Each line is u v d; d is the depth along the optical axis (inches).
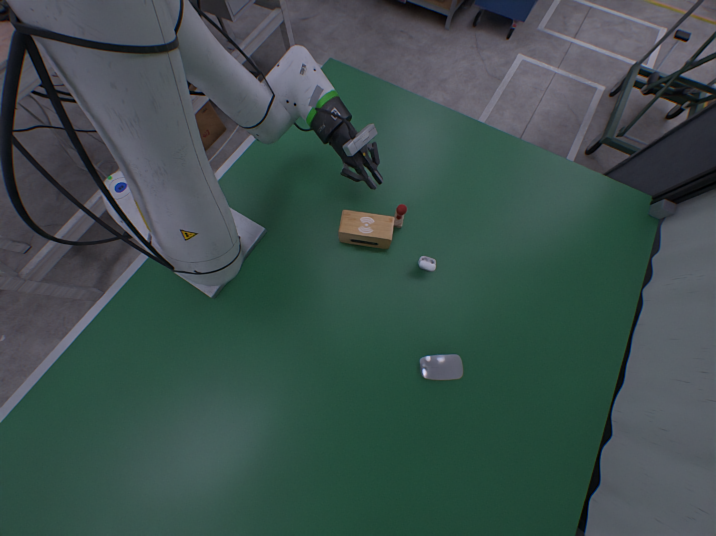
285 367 22.84
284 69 19.46
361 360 22.99
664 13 80.75
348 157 23.18
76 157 64.28
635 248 26.19
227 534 19.18
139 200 11.28
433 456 20.67
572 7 81.78
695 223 23.87
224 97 17.11
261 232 26.23
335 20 80.26
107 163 63.62
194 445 21.00
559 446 20.82
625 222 27.12
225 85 16.41
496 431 21.19
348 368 22.78
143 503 19.80
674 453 16.91
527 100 69.29
